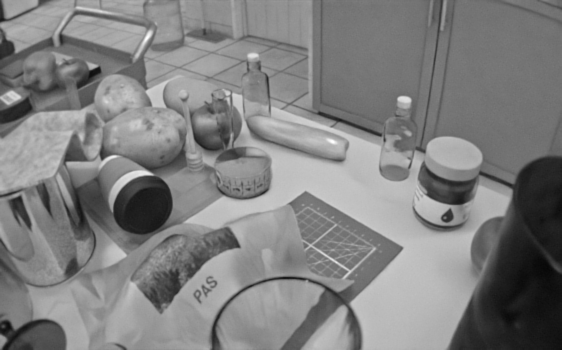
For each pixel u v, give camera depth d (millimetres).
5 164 353
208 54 2850
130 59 773
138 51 771
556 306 148
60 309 368
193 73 2604
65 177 373
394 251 415
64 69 713
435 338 336
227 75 2553
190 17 3248
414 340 337
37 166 347
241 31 3062
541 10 1192
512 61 1374
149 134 498
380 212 464
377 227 446
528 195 212
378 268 399
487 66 1451
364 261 407
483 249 357
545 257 148
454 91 1595
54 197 356
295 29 2811
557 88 1300
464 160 397
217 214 471
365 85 1858
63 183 368
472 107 1577
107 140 497
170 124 516
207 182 515
